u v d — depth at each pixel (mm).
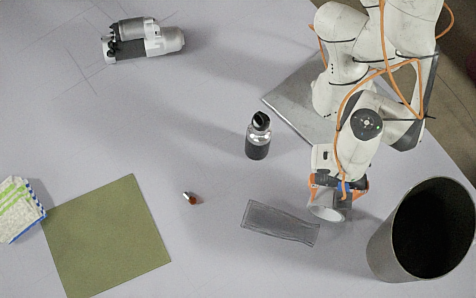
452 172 1415
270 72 1538
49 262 1278
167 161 1408
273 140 1442
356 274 1287
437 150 1444
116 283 1260
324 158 1077
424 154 1437
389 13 893
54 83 1507
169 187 1376
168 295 1255
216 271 1284
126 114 1466
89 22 1608
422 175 1409
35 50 1560
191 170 1398
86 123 1451
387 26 907
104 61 1543
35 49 1561
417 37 885
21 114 1460
